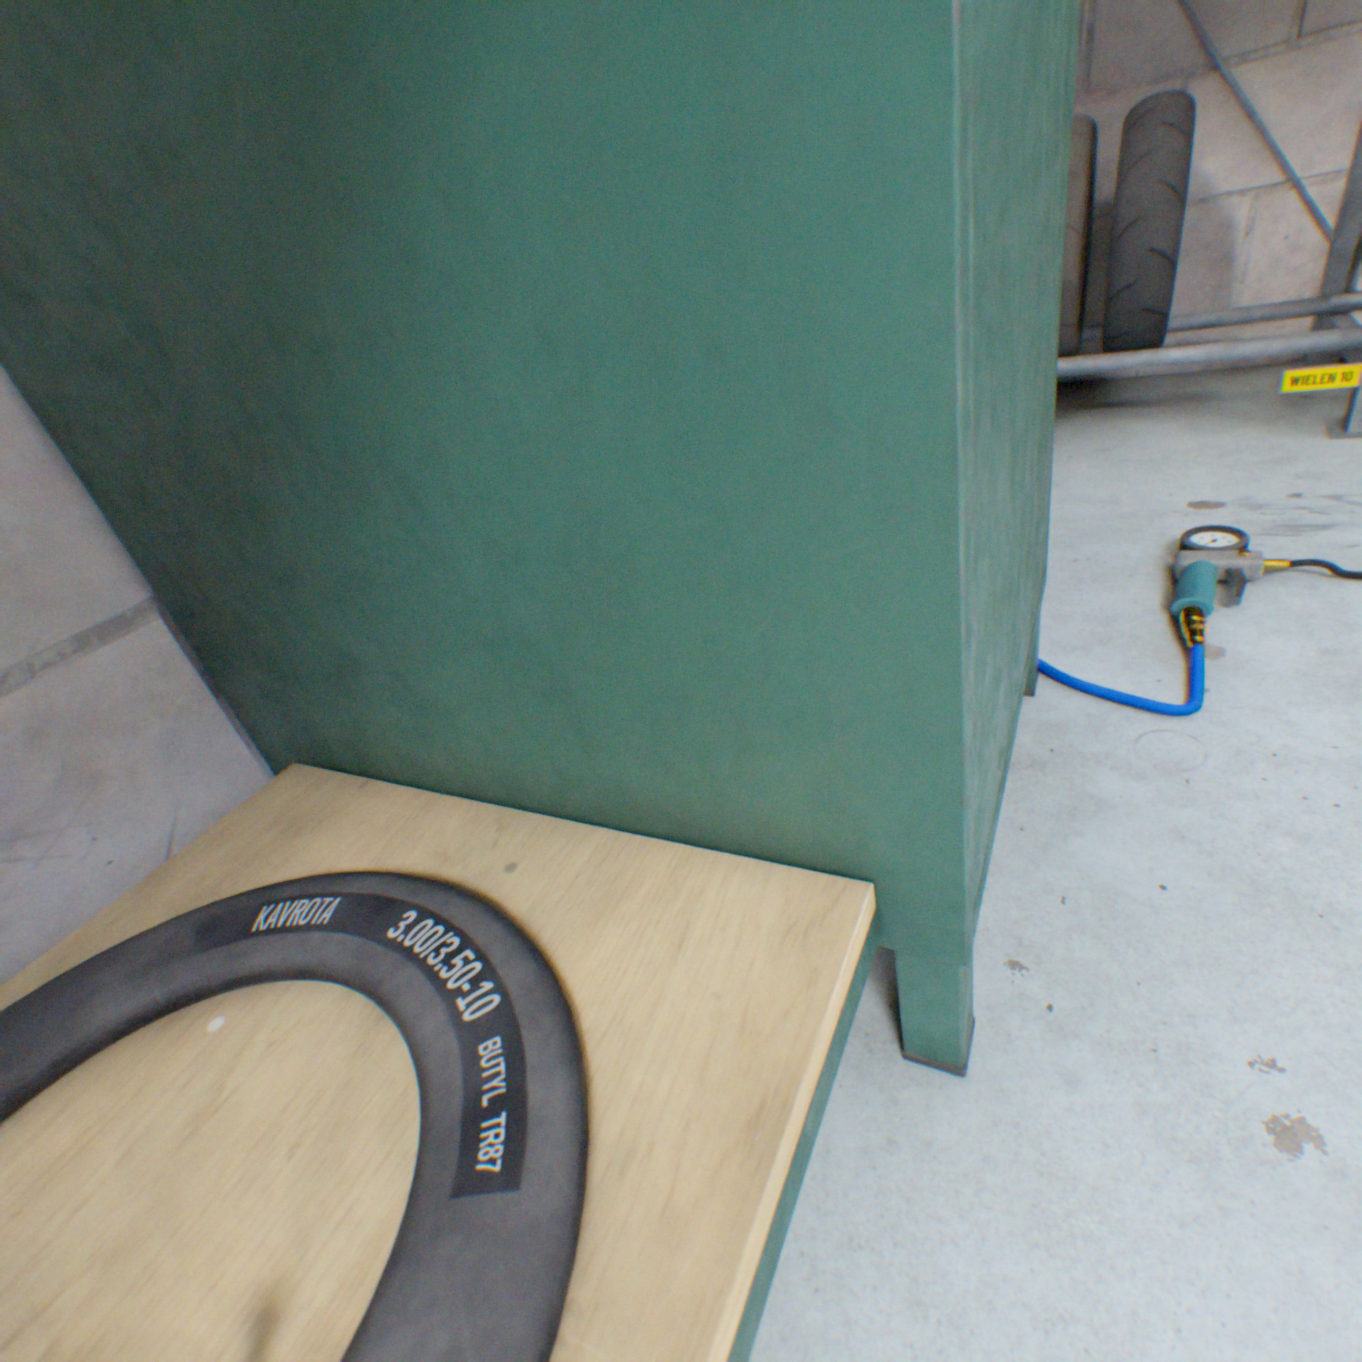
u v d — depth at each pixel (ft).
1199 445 4.292
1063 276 4.169
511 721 1.572
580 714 1.465
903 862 1.324
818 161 0.791
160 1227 1.094
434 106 0.926
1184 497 3.776
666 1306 0.901
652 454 1.072
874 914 1.403
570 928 1.415
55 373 1.552
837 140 0.774
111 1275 1.055
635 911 1.421
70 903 1.863
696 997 1.243
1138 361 4.399
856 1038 1.747
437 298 1.075
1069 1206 1.404
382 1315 0.892
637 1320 0.895
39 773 1.786
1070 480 4.216
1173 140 3.840
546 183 0.921
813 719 1.225
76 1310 1.028
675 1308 0.898
